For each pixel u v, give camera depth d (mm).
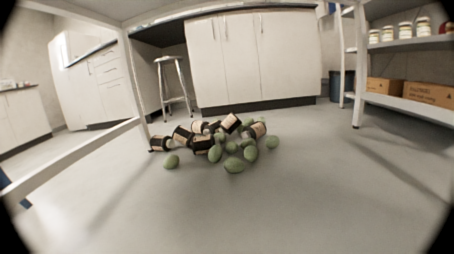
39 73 1287
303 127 730
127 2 349
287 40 933
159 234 246
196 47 977
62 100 1228
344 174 338
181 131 666
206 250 212
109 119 1199
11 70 768
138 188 404
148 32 973
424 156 251
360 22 418
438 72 318
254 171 449
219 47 973
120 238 220
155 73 1395
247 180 412
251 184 392
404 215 147
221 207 322
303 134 650
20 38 810
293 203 296
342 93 904
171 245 221
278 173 418
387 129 497
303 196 309
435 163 200
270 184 378
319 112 933
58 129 1679
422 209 129
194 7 465
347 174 334
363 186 273
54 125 1603
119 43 495
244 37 943
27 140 857
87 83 1081
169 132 951
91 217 260
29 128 903
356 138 505
